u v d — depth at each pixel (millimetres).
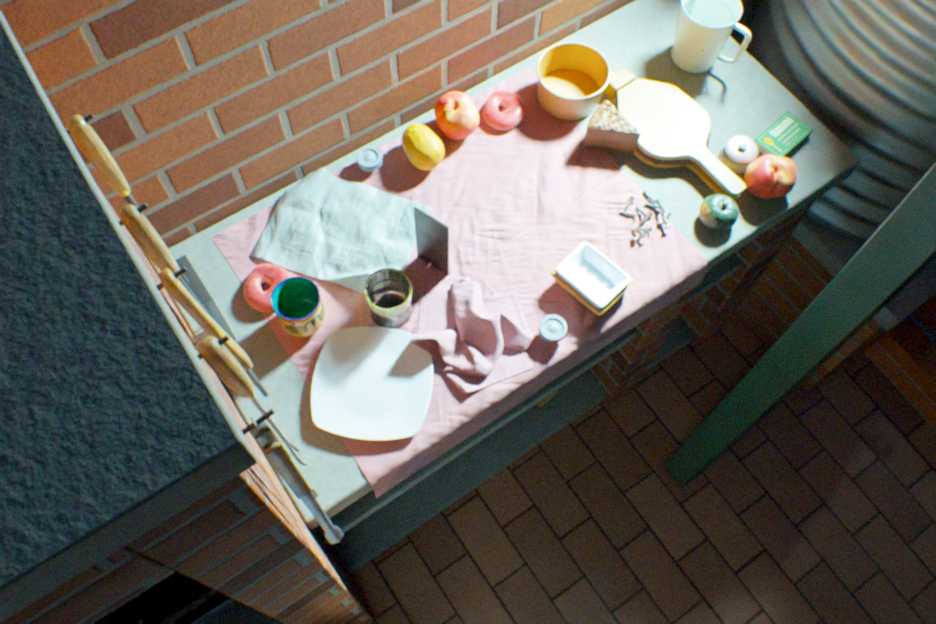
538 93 1712
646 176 1653
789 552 2220
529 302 1527
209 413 615
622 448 2336
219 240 1573
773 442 2352
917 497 2288
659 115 1669
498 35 1664
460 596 2158
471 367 1440
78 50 1119
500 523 2240
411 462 1410
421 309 1516
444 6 1498
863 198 1893
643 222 1599
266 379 1454
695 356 2462
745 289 2213
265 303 1489
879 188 1842
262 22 1276
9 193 696
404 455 1397
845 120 1759
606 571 2192
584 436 2349
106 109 1228
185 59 1244
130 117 1268
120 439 606
